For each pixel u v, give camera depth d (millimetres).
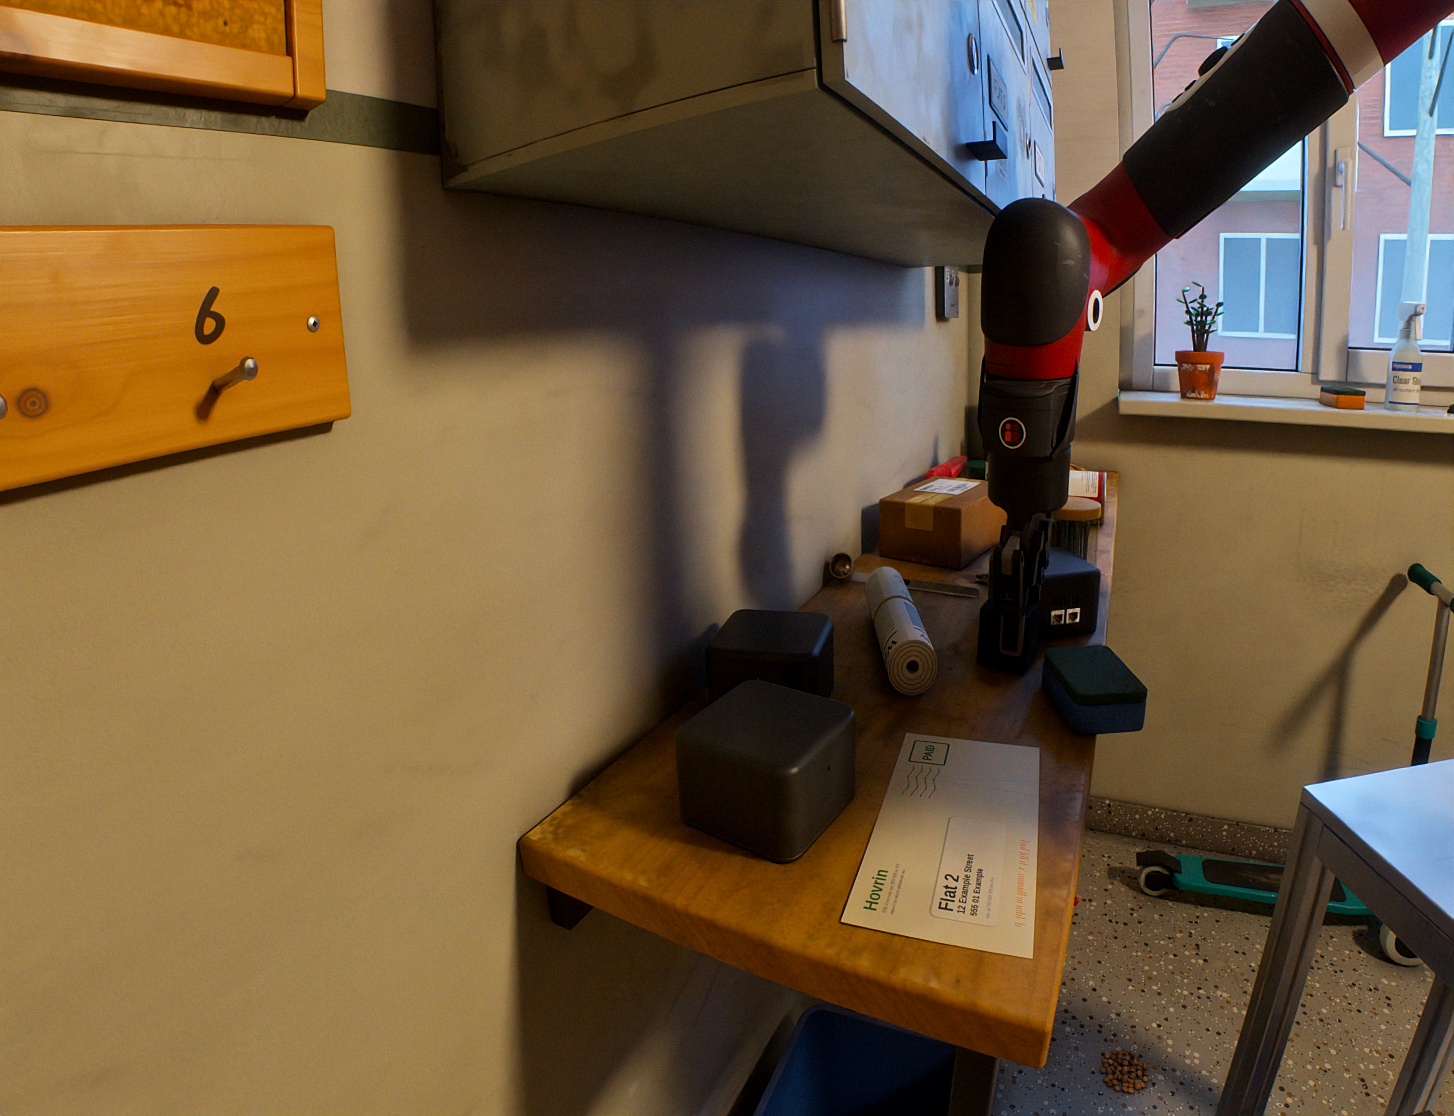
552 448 507
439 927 440
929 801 505
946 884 424
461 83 379
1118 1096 1068
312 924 360
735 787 467
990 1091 382
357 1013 385
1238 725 1522
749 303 738
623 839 493
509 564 479
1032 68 826
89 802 260
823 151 392
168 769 291
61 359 230
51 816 246
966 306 1643
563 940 550
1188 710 1579
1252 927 1349
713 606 718
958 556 980
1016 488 620
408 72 372
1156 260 1545
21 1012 234
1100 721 559
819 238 782
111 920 267
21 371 218
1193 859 1477
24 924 236
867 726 616
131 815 276
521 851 499
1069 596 741
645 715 629
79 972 254
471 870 463
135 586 276
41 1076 239
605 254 538
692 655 690
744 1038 863
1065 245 540
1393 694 1324
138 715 279
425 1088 430
